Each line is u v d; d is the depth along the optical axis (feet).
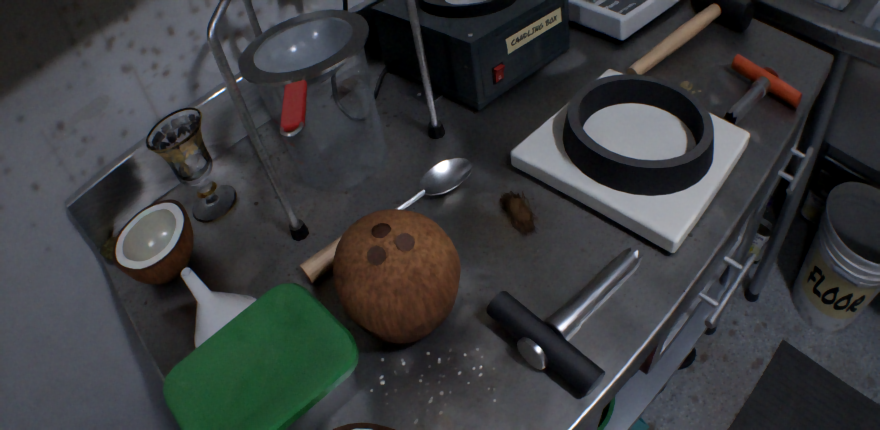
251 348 1.508
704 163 1.815
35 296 2.144
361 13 2.657
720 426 4.048
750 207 1.883
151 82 2.161
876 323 4.248
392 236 1.468
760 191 1.925
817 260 4.062
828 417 3.789
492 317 1.667
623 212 1.812
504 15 2.243
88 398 2.631
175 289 1.992
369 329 1.541
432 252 1.491
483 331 1.700
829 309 4.083
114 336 2.619
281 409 1.356
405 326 1.506
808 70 2.354
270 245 2.067
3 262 1.949
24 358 2.212
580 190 1.910
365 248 1.465
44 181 1.962
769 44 2.539
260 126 2.598
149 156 2.224
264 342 1.516
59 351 2.367
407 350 1.694
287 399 1.374
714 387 4.298
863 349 4.115
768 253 4.260
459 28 2.214
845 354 4.135
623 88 2.126
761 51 2.497
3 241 1.912
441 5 2.258
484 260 1.877
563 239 1.885
